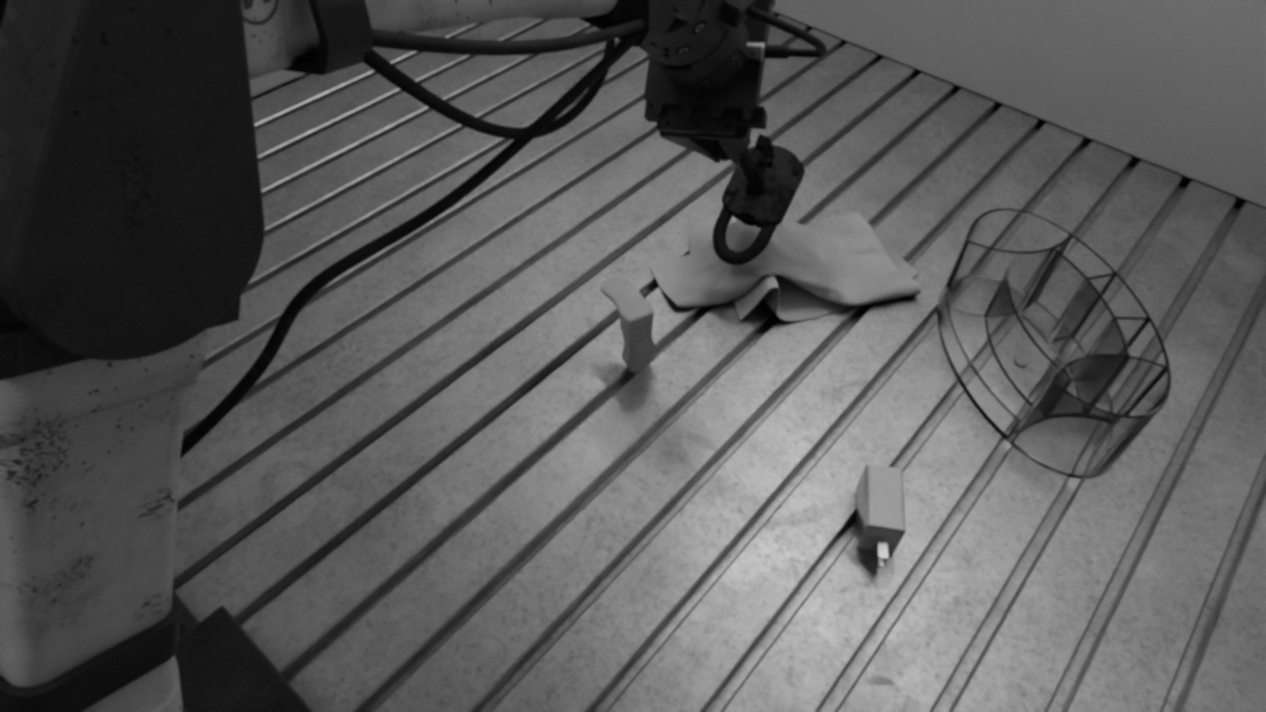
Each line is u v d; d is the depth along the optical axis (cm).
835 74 100.3
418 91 27.1
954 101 97.0
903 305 73.9
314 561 56.8
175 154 20.4
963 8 93.7
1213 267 78.5
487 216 80.4
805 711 50.1
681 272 75.6
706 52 45.4
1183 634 54.2
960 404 66.4
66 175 18.5
